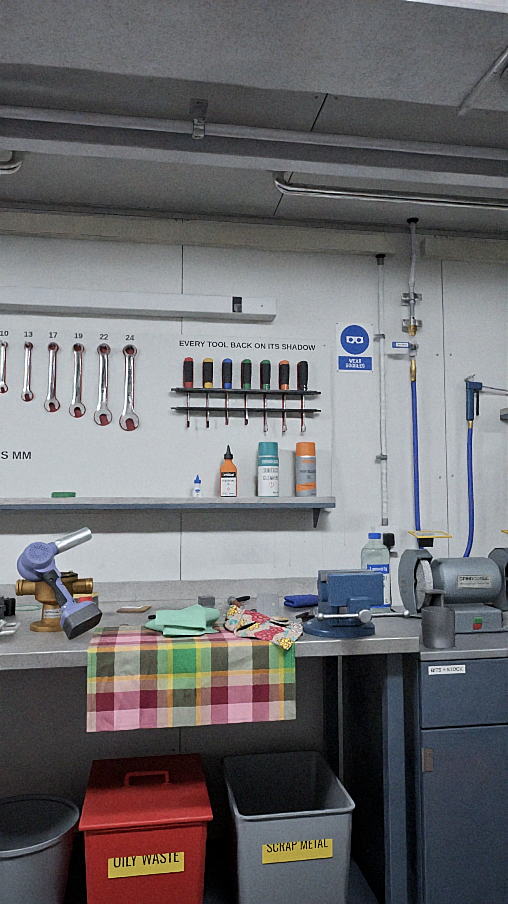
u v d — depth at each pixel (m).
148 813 1.556
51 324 2.118
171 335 2.158
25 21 1.180
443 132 1.731
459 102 1.427
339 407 2.253
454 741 1.558
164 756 1.898
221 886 1.806
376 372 2.283
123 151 1.666
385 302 2.307
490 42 1.239
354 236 2.262
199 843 1.547
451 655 1.569
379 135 1.744
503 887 1.552
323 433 2.218
